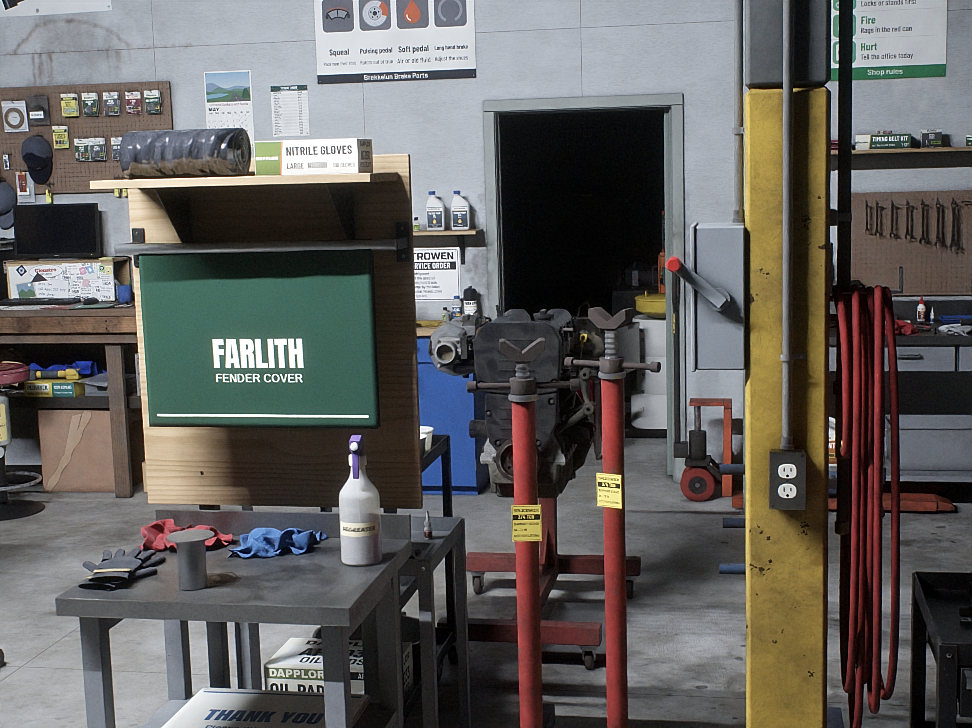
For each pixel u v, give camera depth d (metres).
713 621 5.349
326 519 3.301
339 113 7.722
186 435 3.356
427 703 3.507
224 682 3.453
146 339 3.222
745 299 2.694
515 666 4.931
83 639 2.943
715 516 6.914
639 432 8.912
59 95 7.989
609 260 12.885
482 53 7.525
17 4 7.978
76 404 7.738
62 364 7.977
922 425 7.195
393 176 3.119
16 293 7.990
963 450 6.843
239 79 7.799
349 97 7.698
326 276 3.113
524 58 7.486
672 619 5.386
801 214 2.640
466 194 7.653
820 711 2.772
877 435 2.581
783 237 2.638
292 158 3.019
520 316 5.081
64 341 7.561
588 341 5.217
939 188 7.183
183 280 3.183
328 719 2.863
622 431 3.052
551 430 4.776
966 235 7.168
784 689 2.780
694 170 7.403
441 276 7.743
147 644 5.272
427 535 3.783
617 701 3.128
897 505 2.624
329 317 3.127
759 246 2.663
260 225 3.244
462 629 3.911
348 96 7.698
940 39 7.072
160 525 3.271
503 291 7.742
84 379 7.869
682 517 6.913
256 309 3.159
